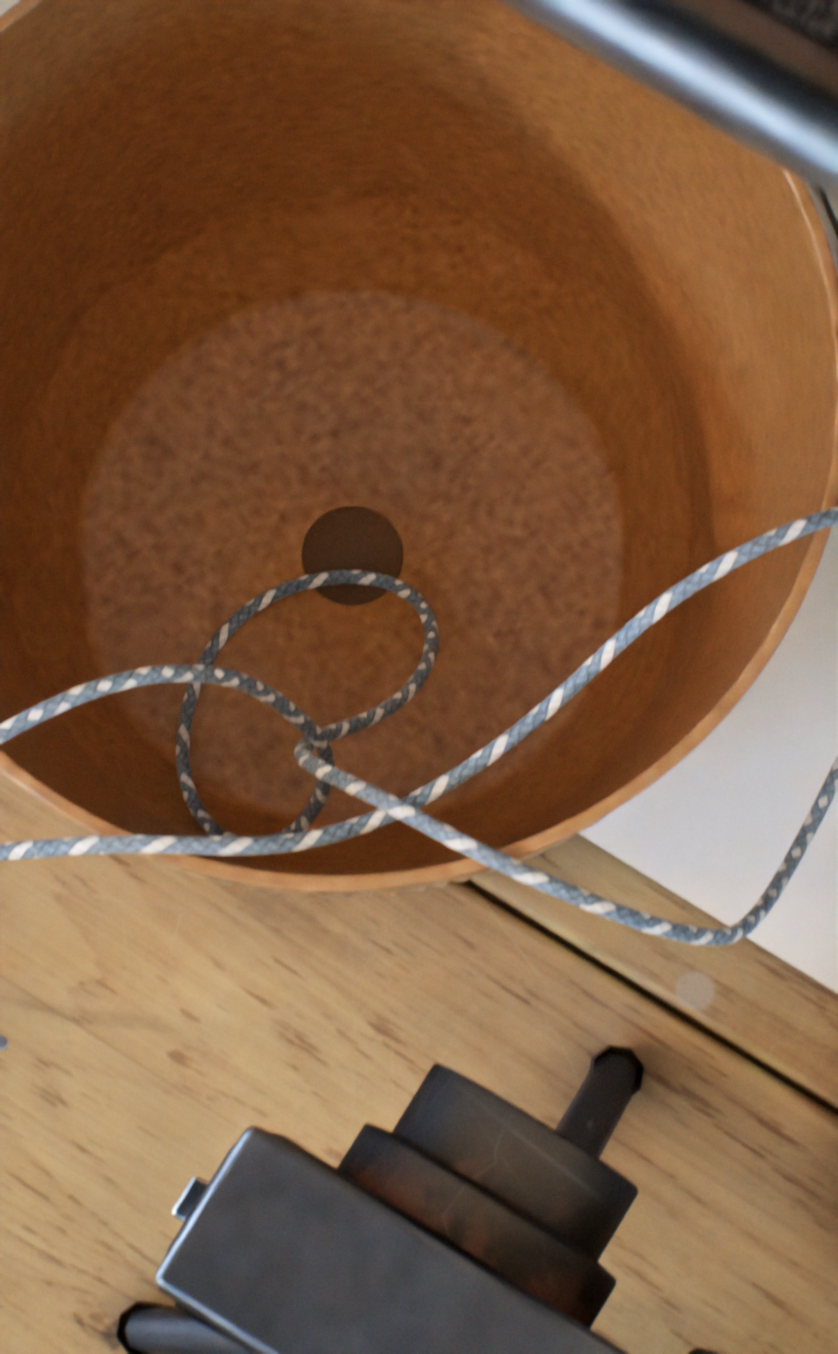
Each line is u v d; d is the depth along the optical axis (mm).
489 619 729
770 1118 716
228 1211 532
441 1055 718
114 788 688
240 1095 717
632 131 638
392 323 742
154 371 738
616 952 723
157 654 728
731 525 671
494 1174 547
